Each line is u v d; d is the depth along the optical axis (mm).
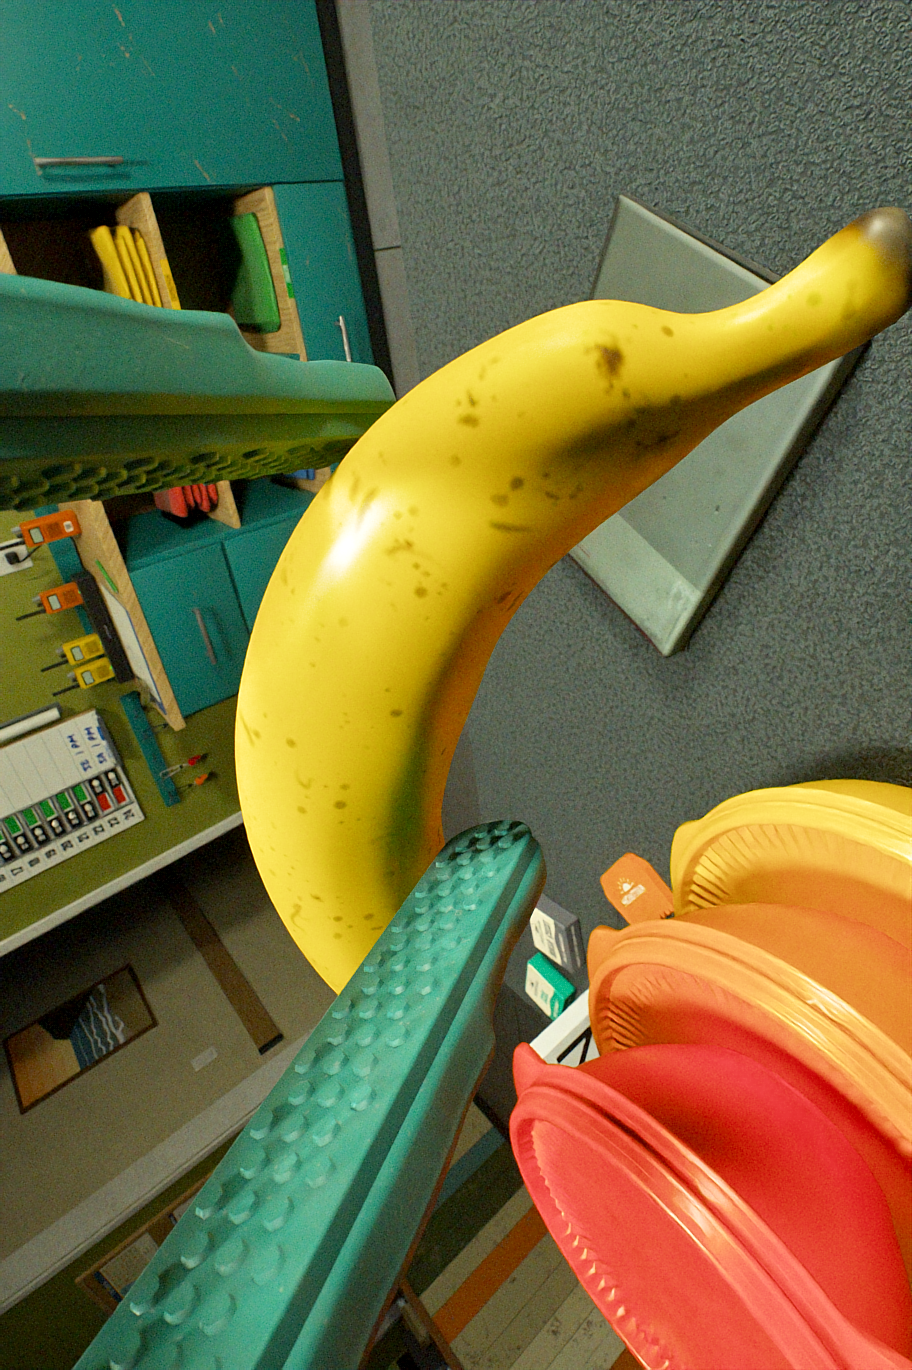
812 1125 263
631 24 364
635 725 586
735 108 343
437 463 79
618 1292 321
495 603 92
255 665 99
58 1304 2766
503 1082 3841
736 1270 209
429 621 89
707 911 335
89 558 1825
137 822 2338
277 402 78
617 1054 301
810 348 77
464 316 548
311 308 1736
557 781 711
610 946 365
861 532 379
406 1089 75
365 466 83
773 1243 212
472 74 452
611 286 424
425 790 114
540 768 726
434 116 490
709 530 425
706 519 425
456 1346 3276
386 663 92
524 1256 3560
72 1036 3547
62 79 1289
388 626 89
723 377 79
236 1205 65
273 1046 3404
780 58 320
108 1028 3568
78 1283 2776
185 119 1437
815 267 74
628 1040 377
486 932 98
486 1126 4129
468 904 103
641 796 617
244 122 1509
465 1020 87
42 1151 3074
